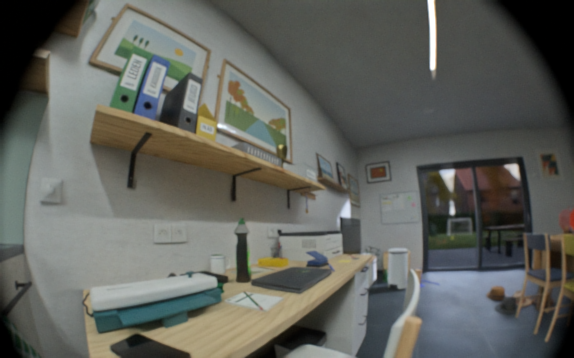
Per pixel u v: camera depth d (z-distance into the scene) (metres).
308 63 1.719
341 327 1.106
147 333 0.307
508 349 0.690
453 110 2.182
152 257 0.727
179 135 0.604
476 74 1.351
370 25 1.159
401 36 1.205
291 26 1.243
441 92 1.867
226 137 1.119
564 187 1.465
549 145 1.626
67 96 0.386
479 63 1.179
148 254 0.712
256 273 0.956
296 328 1.210
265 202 1.409
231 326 0.388
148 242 0.718
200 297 0.474
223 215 1.086
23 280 0.258
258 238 1.323
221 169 1.031
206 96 0.982
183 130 0.612
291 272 0.851
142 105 0.491
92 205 0.524
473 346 0.904
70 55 0.338
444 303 1.767
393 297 2.273
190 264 0.885
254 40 1.352
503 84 1.293
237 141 1.197
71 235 0.451
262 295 0.595
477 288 1.918
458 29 0.904
